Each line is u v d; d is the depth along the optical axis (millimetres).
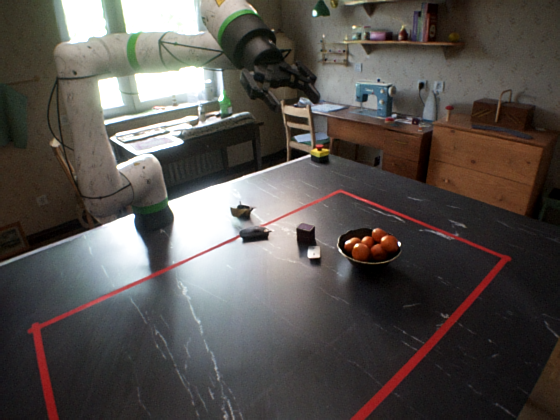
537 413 1302
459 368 661
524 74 2136
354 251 909
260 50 623
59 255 1102
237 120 2763
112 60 885
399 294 868
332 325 790
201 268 1010
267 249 1082
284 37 3395
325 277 946
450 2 2304
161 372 692
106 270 1018
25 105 2341
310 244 1095
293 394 638
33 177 2595
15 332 793
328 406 612
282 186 1510
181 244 1131
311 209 1306
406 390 629
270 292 903
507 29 2112
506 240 1052
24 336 782
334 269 976
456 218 1191
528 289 846
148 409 617
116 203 1036
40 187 2654
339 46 3215
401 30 2586
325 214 1265
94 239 1185
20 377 675
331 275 953
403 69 2809
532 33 2007
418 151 2432
